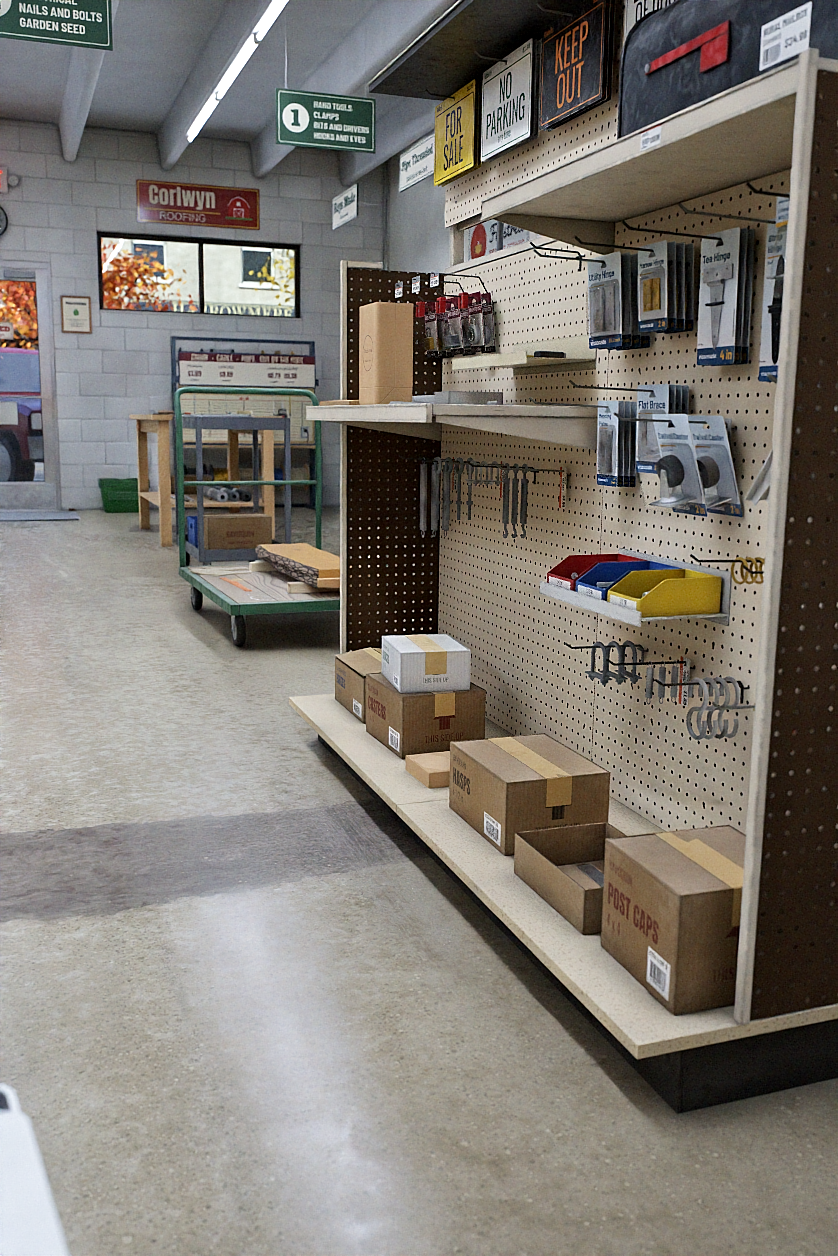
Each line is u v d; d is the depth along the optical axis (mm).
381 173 10643
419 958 1810
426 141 7387
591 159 1647
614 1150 1339
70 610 4983
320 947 1843
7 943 1842
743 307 1720
